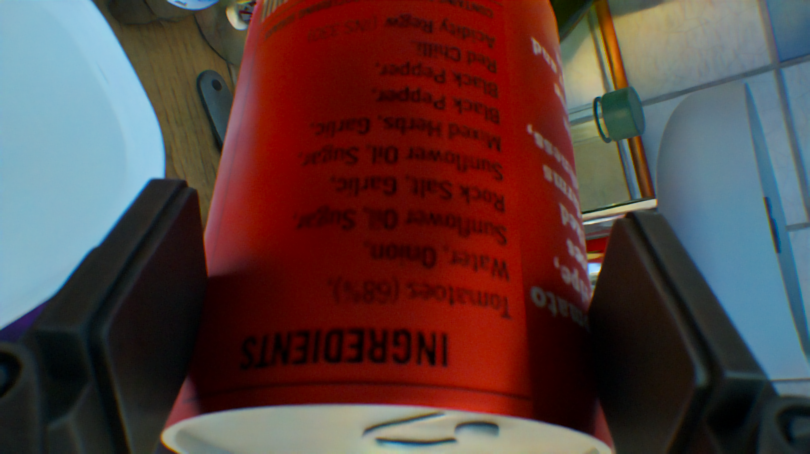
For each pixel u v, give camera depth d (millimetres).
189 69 428
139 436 88
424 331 95
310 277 101
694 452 79
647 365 90
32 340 81
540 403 96
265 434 126
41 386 71
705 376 76
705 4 424
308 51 129
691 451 80
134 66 394
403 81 120
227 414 97
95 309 76
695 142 198
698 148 197
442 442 125
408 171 109
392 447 126
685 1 430
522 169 118
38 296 301
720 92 211
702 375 76
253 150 124
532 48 140
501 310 100
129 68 363
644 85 455
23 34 334
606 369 106
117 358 79
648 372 89
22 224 316
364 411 105
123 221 92
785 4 400
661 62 446
